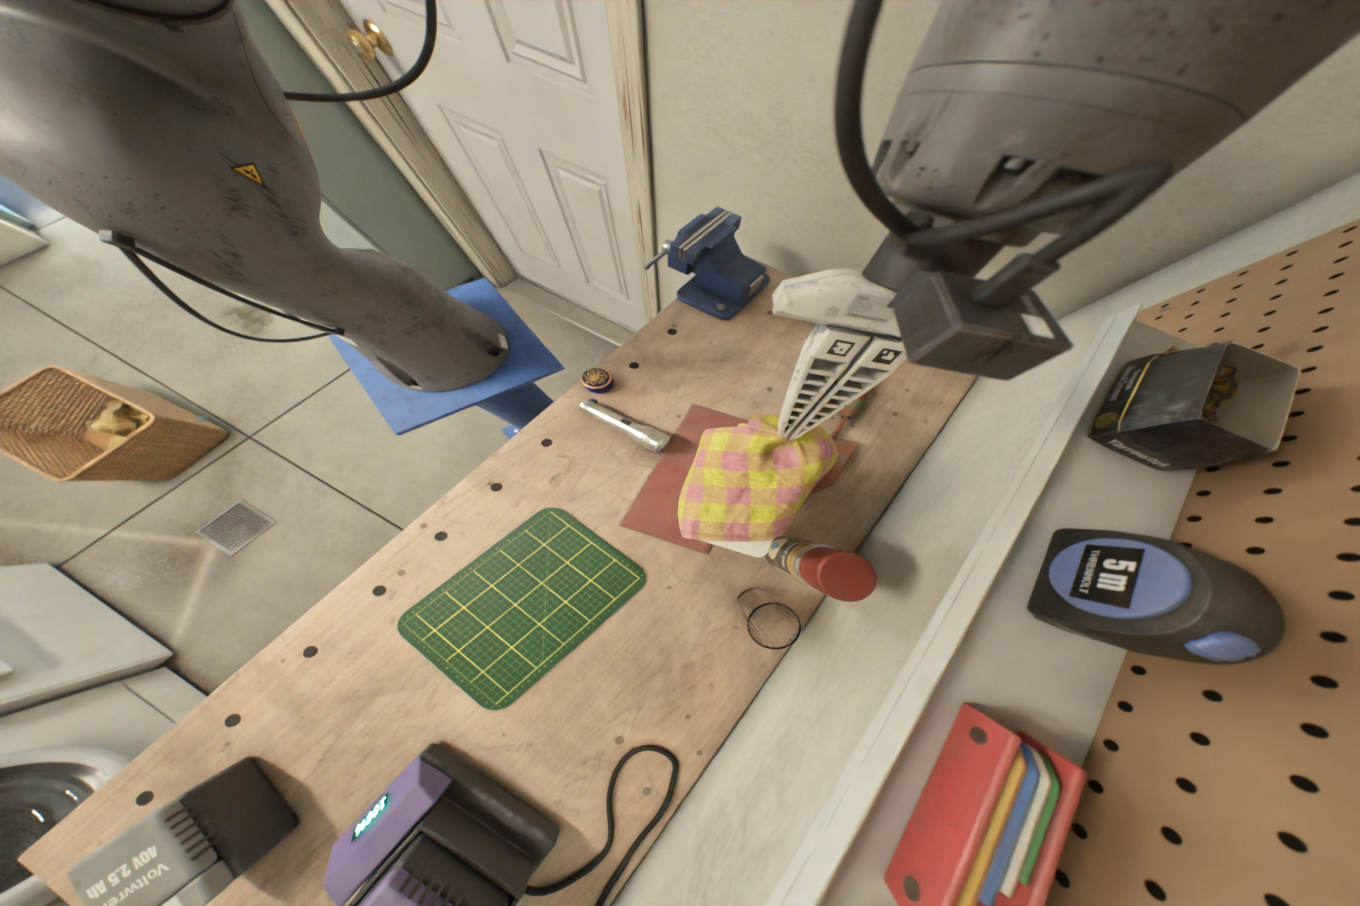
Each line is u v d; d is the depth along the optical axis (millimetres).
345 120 1003
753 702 464
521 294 1706
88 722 933
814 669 415
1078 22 81
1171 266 437
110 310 1570
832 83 442
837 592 328
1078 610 170
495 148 984
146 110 237
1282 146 327
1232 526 192
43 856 382
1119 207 82
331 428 1448
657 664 471
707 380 614
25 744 843
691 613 493
